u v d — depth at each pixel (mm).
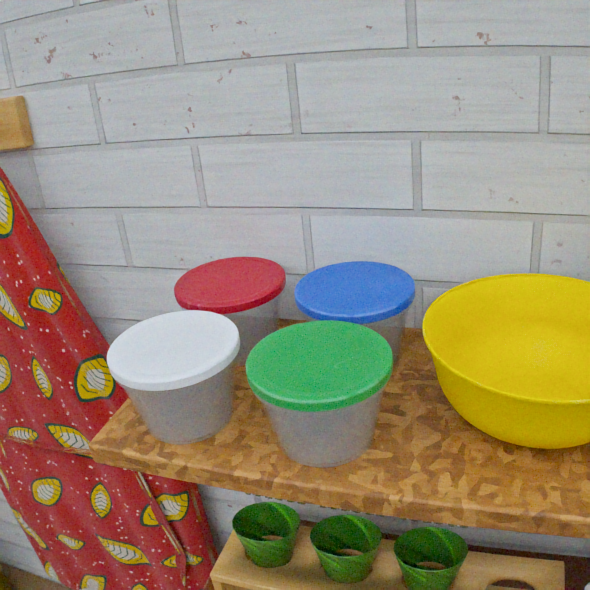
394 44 493
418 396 515
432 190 545
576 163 492
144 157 622
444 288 589
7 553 1207
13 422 808
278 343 468
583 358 504
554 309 523
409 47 490
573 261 534
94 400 734
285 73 534
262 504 700
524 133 495
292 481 439
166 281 692
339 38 505
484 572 625
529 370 523
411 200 556
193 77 563
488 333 536
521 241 541
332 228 595
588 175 493
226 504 857
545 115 482
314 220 597
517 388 504
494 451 443
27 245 635
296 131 558
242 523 690
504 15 454
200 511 823
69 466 816
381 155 545
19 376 738
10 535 1154
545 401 368
